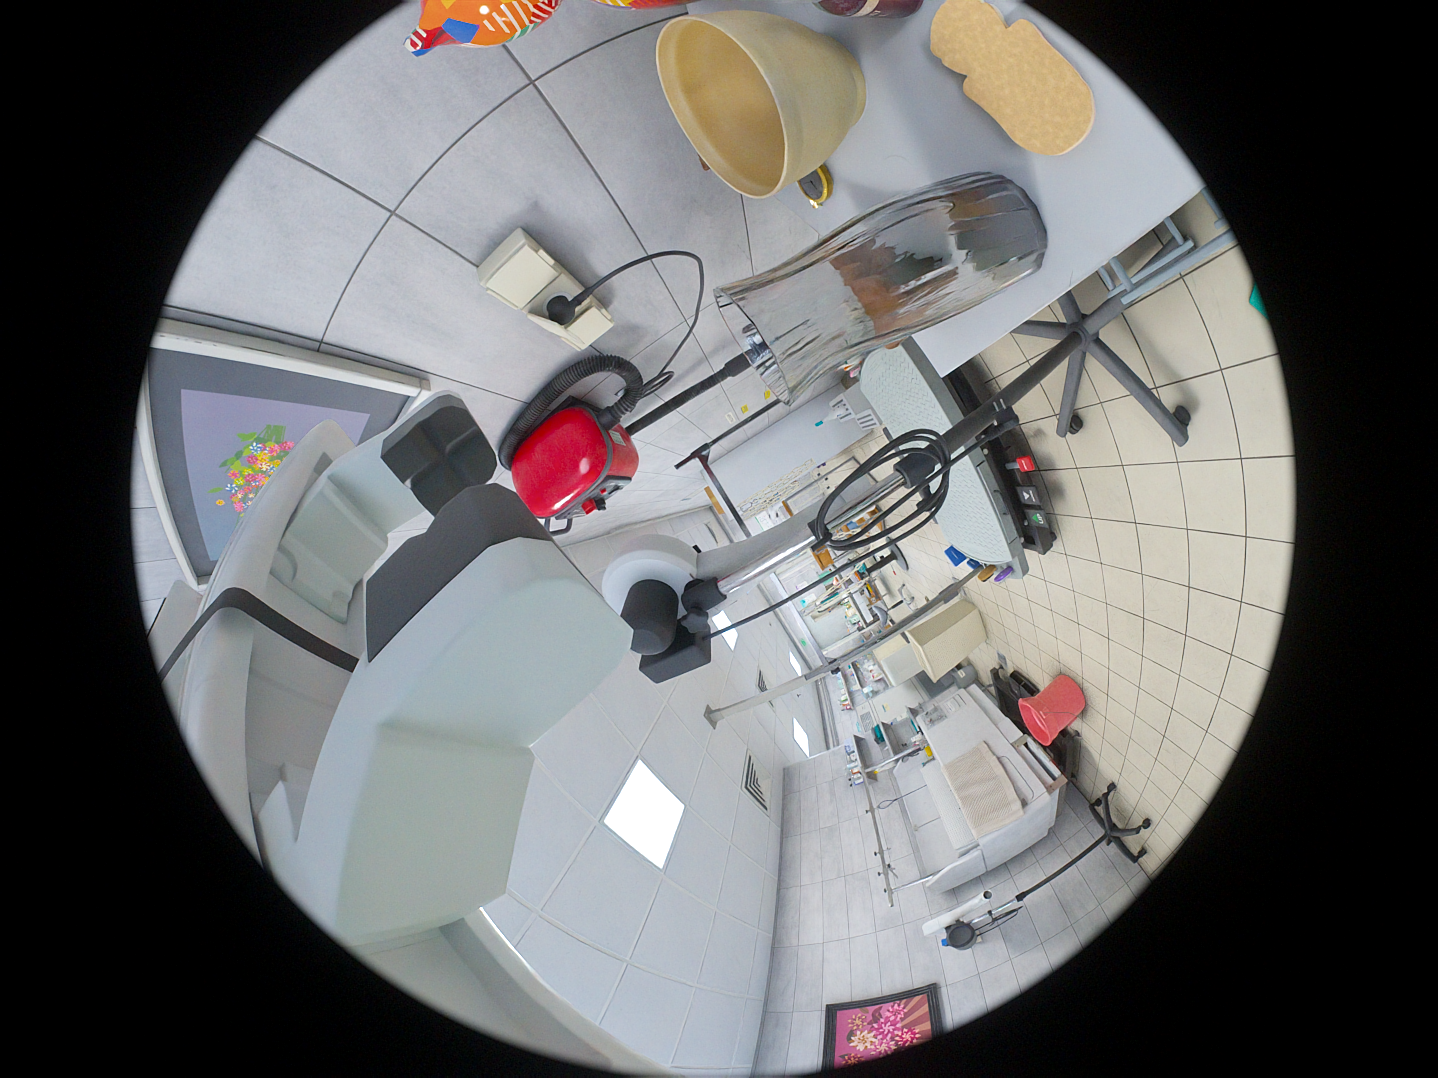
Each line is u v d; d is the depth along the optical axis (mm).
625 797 1245
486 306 342
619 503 2059
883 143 119
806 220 289
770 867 1504
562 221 294
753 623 5479
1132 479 377
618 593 563
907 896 756
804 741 4020
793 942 727
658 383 844
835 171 185
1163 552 281
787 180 141
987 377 873
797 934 793
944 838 1022
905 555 3294
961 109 52
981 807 815
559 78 105
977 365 892
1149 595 338
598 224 330
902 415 1220
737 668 3721
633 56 108
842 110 89
